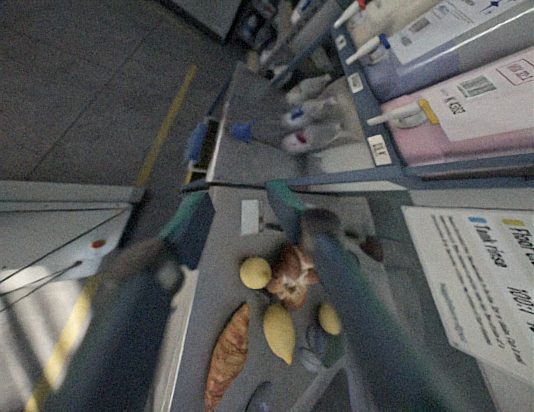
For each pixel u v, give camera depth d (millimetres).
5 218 482
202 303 241
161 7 1419
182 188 925
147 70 1137
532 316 287
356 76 396
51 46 840
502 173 365
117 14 1133
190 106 1267
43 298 584
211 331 237
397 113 254
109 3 1123
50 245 517
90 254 563
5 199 524
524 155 176
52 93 782
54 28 874
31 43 794
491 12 248
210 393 200
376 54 362
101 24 1040
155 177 945
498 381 296
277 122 850
